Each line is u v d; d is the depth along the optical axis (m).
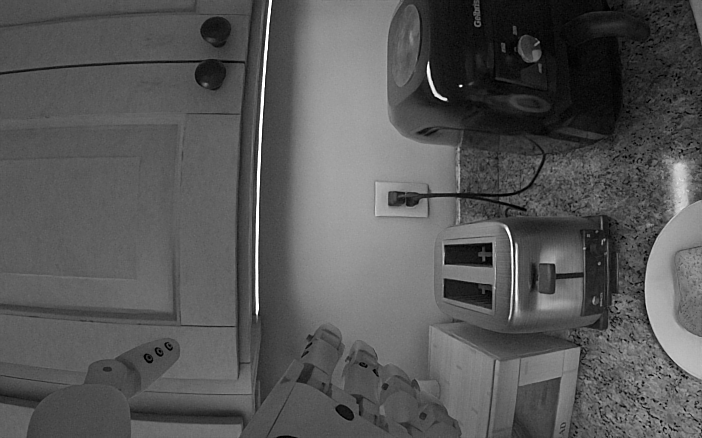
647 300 0.371
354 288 0.709
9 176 0.302
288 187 0.688
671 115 0.345
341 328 0.703
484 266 0.495
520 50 0.347
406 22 0.470
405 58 0.473
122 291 0.329
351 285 0.708
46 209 0.311
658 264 0.361
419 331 0.733
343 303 0.704
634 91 0.399
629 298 0.415
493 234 0.465
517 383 0.465
